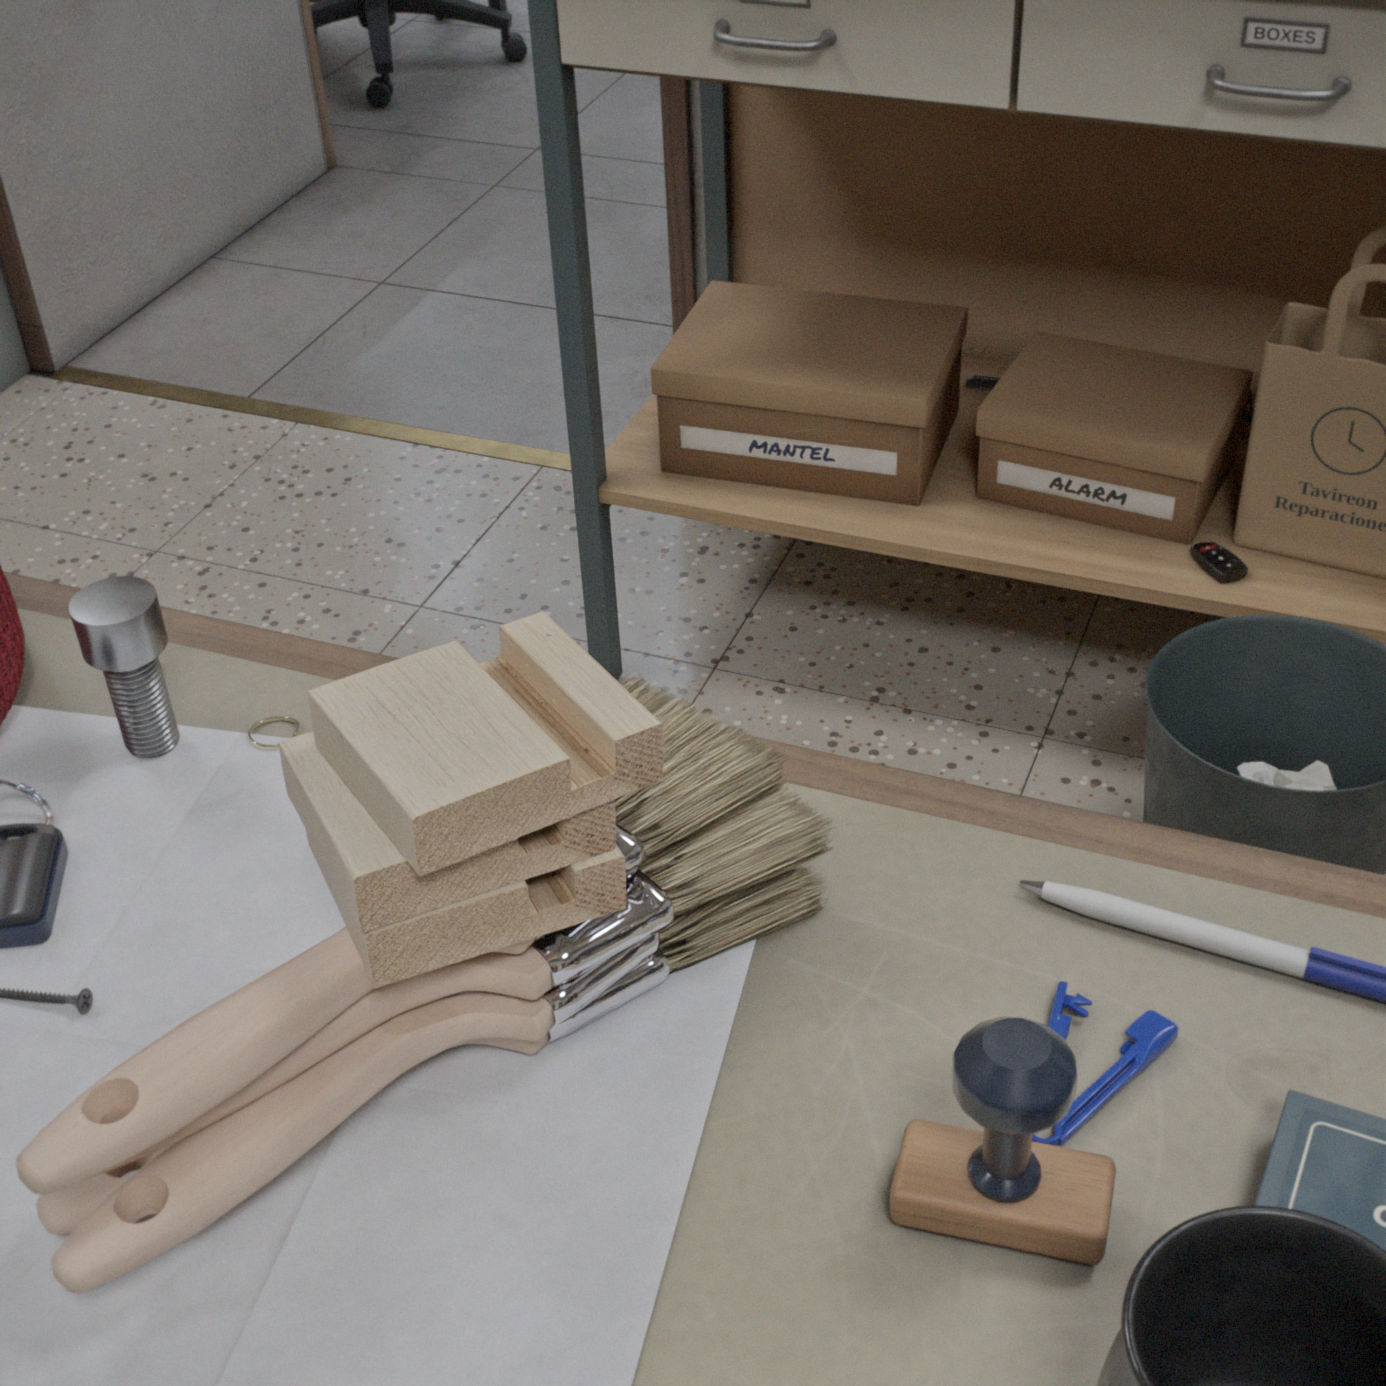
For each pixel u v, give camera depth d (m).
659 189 3.373
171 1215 0.490
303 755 0.525
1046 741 2.106
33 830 0.640
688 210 2.311
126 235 2.999
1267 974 0.581
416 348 2.921
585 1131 0.542
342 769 0.511
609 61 1.733
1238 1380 0.458
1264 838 1.619
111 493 2.611
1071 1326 0.486
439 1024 0.540
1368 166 1.955
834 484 2.014
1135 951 0.591
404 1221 0.519
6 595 0.698
